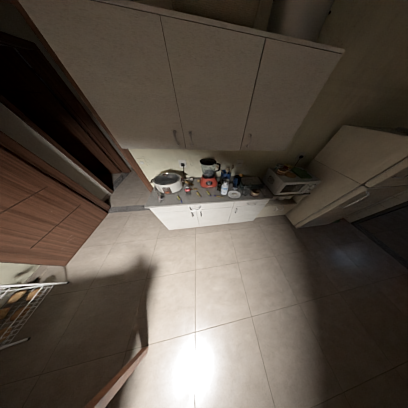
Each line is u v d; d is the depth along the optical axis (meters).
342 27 0.652
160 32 0.423
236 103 0.639
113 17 0.386
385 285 1.289
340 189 1.148
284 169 1.222
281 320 1.019
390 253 1.596
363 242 1.701
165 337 0.901
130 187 2.287
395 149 0.805
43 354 0.806
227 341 0.908
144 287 1.124
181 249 1.430
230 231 1.679
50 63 1.370
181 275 1.222
